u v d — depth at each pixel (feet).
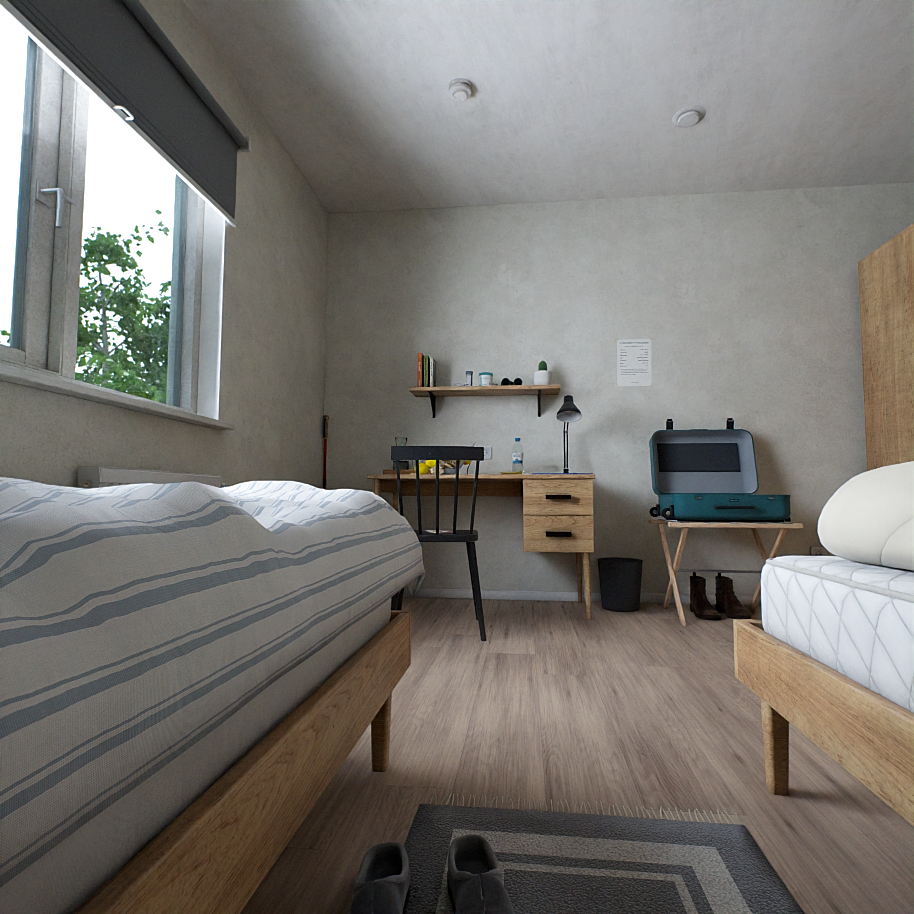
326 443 11.214
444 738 4.505
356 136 9.199
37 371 5.027
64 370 5.323
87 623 1.061
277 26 7.060
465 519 10.944
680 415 10.633
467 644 7.415
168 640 1.218
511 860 2.960
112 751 1.031
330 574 2.254
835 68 7.709
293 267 9.897
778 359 10.508
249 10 6.830
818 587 3.048
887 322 9.443
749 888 2.755
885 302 9.494
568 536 8.907
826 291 10.497
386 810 3.462
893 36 7.174
